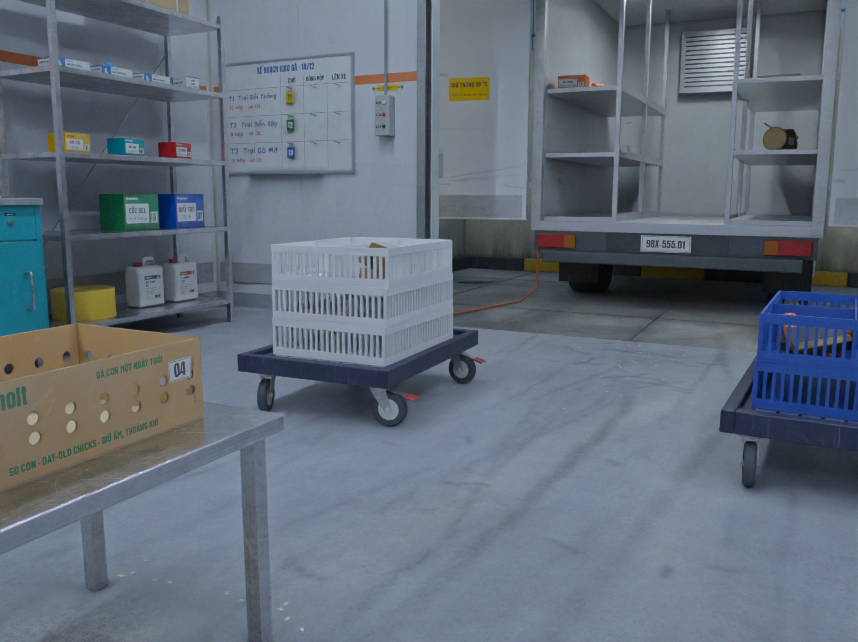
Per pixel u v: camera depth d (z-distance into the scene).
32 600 1.494
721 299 5.988
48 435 1.018
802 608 1.479
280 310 2.830
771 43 6.770
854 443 1.932
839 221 4.589
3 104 3.872
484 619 1.442
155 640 1.365
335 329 2.742
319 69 4.782
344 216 4.875
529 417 2.768
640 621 1.436
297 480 2.145
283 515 1.909
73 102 4.245
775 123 6.851
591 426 2.662
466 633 1.396
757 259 4.834
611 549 1.732
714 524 1.865
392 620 1.438
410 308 2.835
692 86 6.980
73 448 1.056
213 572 1.616
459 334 3.301
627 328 4.647
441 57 5.462
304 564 1.655
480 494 2.051
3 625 1.404
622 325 4.754
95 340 1.375
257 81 5.002
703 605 1.492
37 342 1.322
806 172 6.798
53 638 1.365
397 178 4.669
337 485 2.110
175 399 1.226
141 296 4.339
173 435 1.195
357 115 4.728
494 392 3.119
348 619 1.440
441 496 2.036
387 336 2.677
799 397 2.103
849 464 2.284
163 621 1.426
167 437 1.185
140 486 1.034
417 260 2.850
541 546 1.746
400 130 4.613
